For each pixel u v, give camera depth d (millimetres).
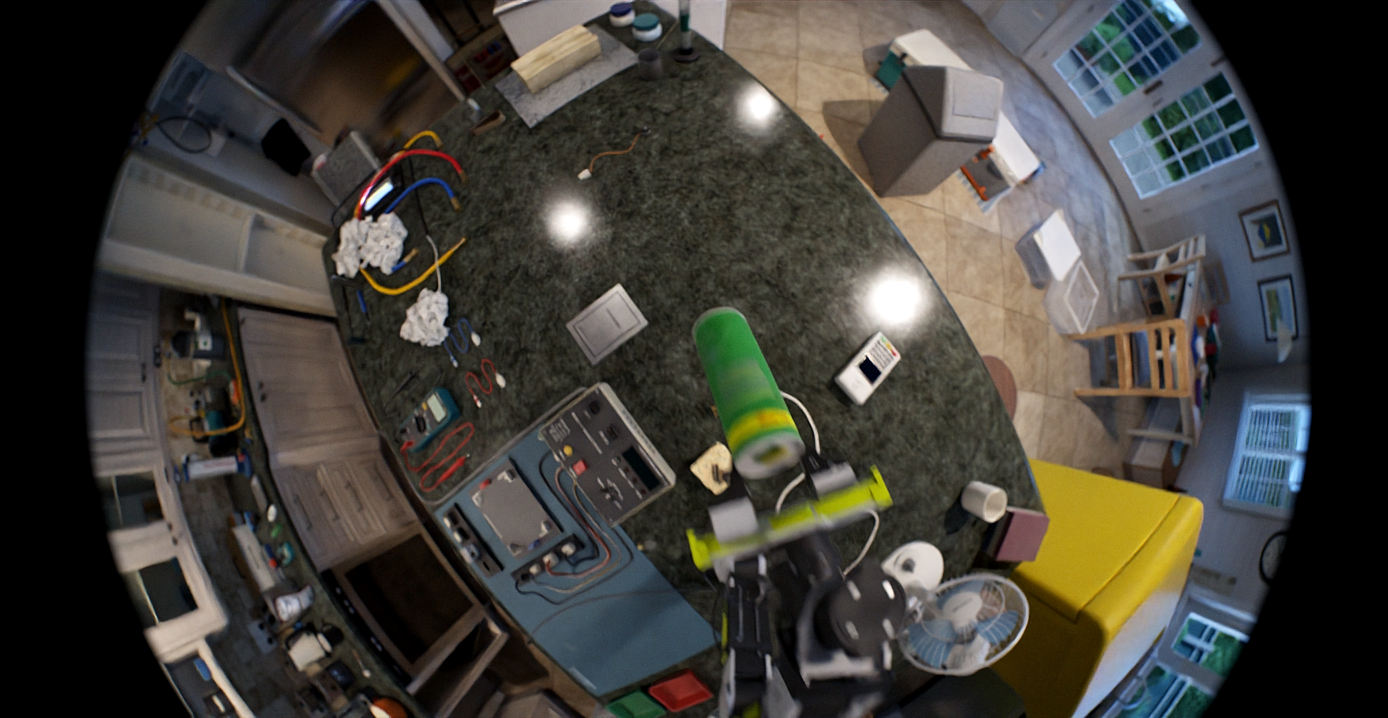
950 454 767
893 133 1376
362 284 786
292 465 947
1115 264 1710
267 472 780
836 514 309
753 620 498
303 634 666
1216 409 983
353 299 785
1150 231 1543
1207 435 1009
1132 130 1189
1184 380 760
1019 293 1698
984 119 1009
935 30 1777
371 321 782
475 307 782
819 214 787
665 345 777
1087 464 1657
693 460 769
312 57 602
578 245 786
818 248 784
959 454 767
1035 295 1698
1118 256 1713
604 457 695
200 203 475
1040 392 1677
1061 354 1685
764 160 792
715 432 771
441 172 796
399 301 783
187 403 633
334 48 663
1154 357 985
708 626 752
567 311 780
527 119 797
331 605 752
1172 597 350
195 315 755
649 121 797
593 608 753
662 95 800
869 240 785
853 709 195
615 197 789
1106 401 1672
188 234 444
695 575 760
